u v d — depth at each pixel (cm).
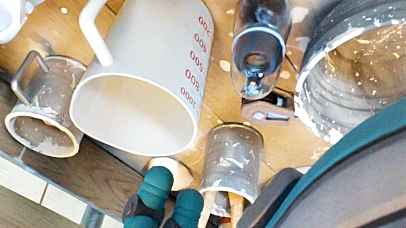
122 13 34.1
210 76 45.3
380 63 38.2
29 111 41.8
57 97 43.6
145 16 32.3
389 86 37.7
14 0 22.0
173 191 73.7
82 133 46.9
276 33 31.6
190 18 34.1
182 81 30.5
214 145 50.9
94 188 61.5
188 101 30.6
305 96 35.0
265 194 5.8
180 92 29.9
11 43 46.8
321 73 37.3
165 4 33.4
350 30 26.4
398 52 36.9
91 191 61.0
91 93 36.6
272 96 44.4
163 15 32.6
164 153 37.1
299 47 39.4
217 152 49.7
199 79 33.0
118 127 38.3
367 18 26.1
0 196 49.8
